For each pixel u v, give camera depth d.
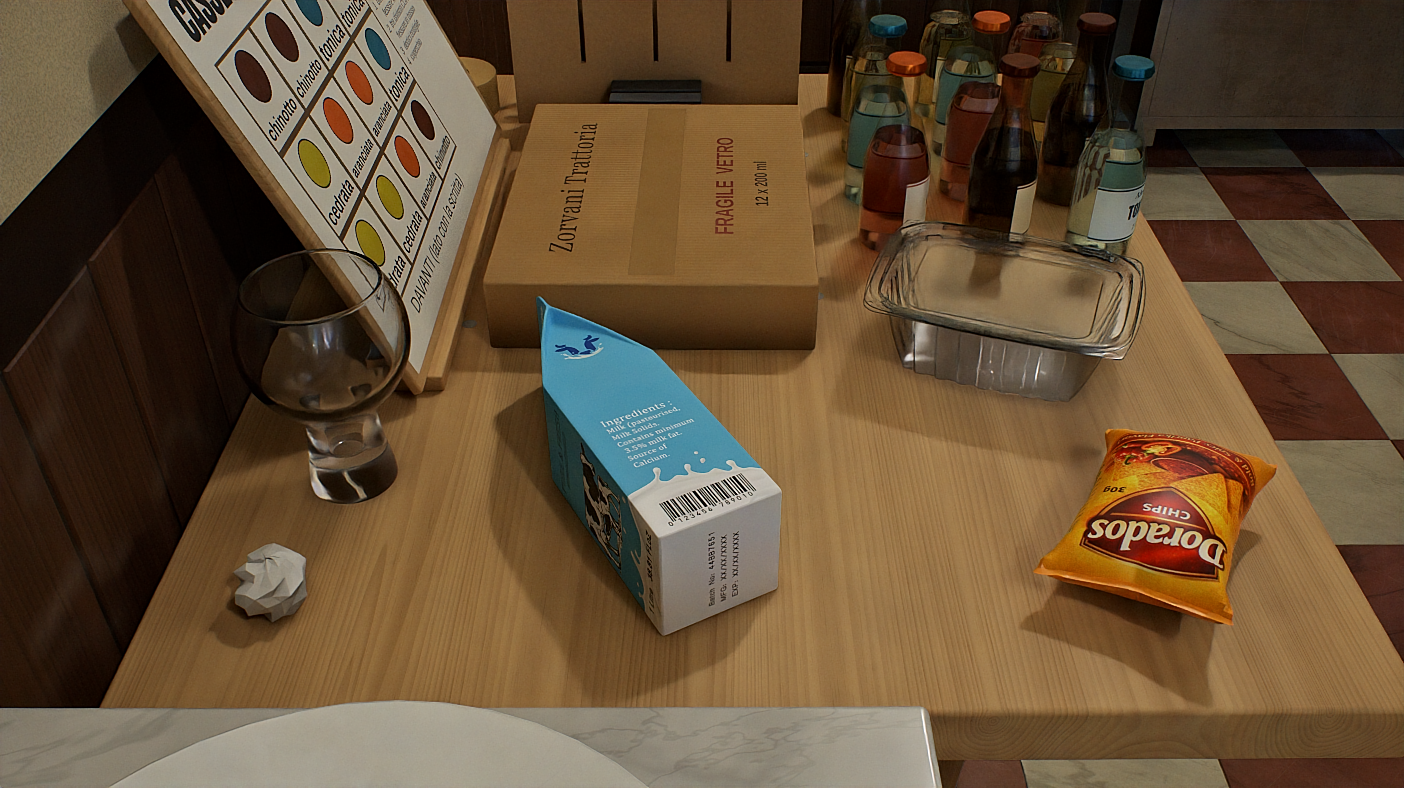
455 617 0.731
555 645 0.713
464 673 0.697
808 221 0.989
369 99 0.963
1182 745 0.693
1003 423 0.877
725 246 0.958
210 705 0.679
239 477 0.832
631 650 0.710
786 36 1.204
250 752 0.434
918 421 0.879
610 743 0.490
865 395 0.904
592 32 1.201
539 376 0.923
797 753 0.486
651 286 0.916
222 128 0.759
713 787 0.473
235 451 0.854
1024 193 1.021
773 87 1.236
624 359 0.802
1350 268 2.502
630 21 1.194
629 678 0.694
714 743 0.490
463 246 1.041
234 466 0.841
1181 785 1.523
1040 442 0.860
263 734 0.439
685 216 0.996
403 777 0.430
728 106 1.166
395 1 1.080
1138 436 0.780
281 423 0.879
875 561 0.768
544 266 0.934
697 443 0.733
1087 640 0.716
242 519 0.799
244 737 0.437
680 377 0.922
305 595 0.726
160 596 0.745
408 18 1.096
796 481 0.828
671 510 0.686
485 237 1.080
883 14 1.058
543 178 1.049
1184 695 0.683
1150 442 0.767
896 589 0.748
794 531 0.789
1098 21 1.045
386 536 0.786
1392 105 2.688
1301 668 0.698
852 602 0.740
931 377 0.922
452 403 0.897
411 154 1.003
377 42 1.014
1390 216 2.674
